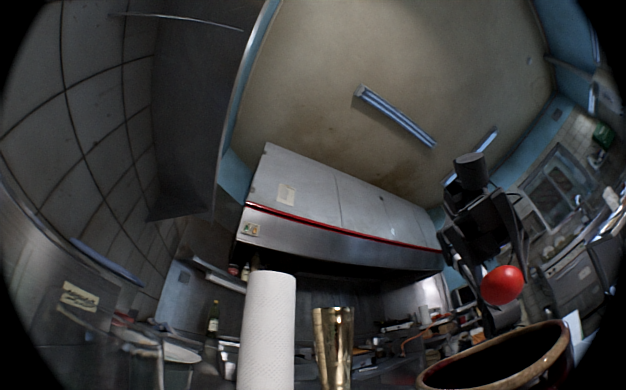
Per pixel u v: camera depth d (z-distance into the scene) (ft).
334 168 7.210
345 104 5.363
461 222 0.677
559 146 3.189
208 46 0.953
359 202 6.305
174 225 2.840
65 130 0.366
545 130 3.905
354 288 7.378
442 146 6.335
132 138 1.098
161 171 1.763
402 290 7.347
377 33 3.758
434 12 2.988
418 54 4.025
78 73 0.319
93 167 0.691
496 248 0.548
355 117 5.674
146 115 1.191
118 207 1.092
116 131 0.857
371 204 6.604
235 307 3.992
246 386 0.495
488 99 4.579
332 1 3.201
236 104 4.742
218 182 5.289
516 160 5.635
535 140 4.533
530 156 4.816
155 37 0.797
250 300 0.876
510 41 2.689
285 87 4.967
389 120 5.698
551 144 3.587
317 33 3.858
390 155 6.742
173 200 2.053
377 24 3.571
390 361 3.795
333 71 4.633
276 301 0.872
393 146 6.443
